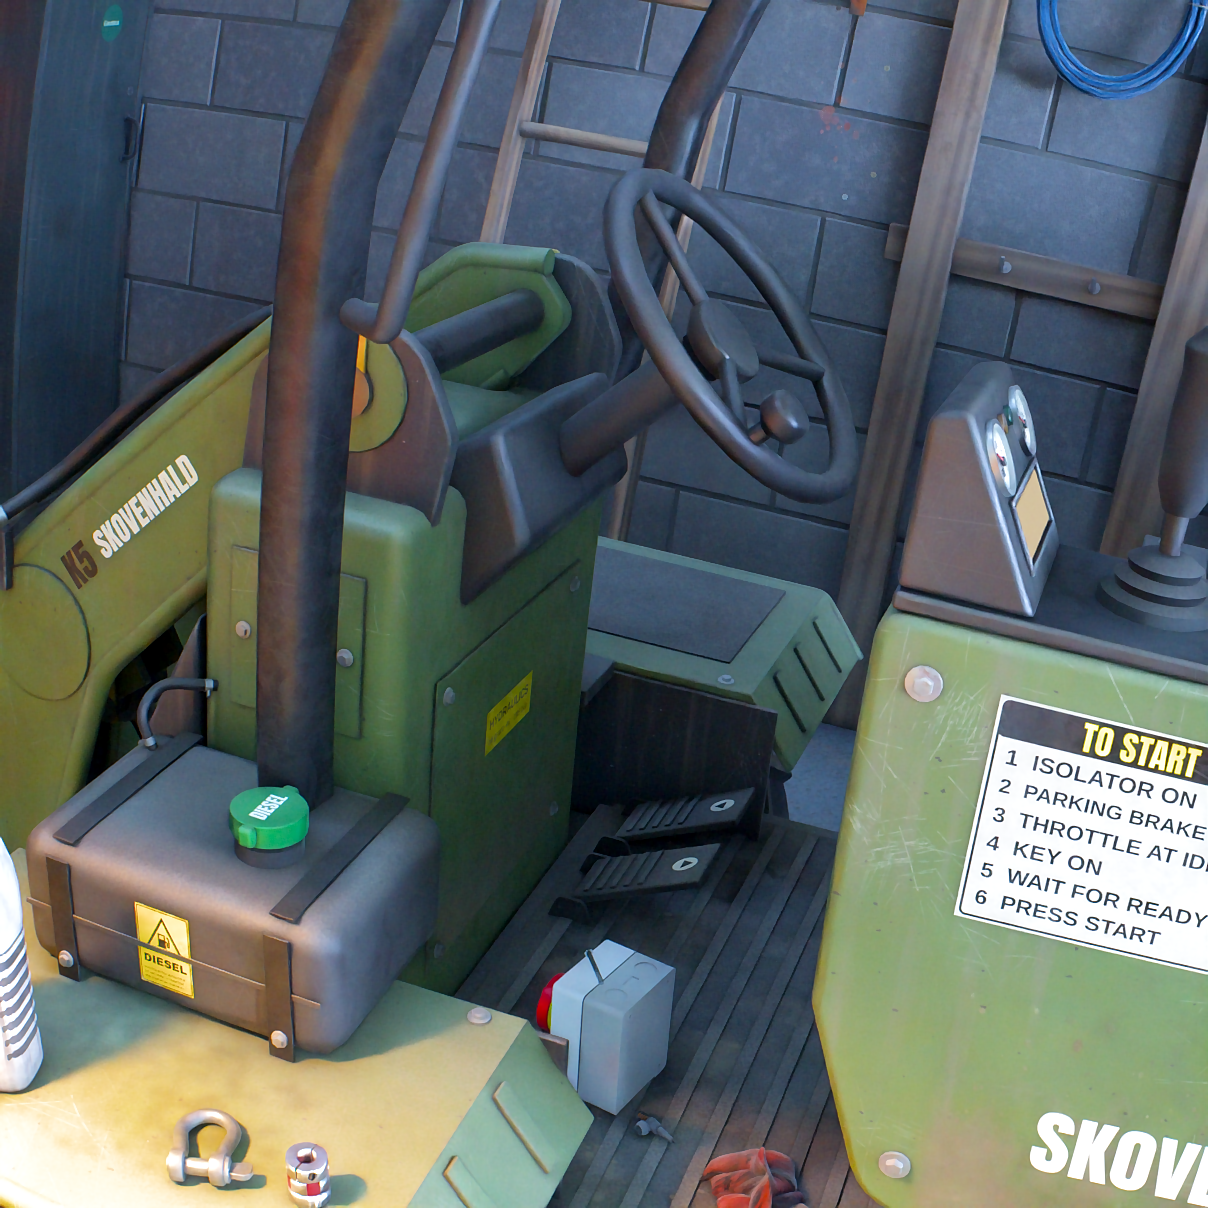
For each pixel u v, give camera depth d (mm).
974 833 986
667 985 1444
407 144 2985
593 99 2945
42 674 1316
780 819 1981
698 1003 1598
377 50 887
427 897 1231
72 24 2586
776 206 3019
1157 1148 1069
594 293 1522
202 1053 1069
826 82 2921
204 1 2869
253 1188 970
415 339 1179
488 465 1272
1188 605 988
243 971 1069
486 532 1294
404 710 1253
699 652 1907
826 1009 1041
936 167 2929
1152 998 1024
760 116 2950
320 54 2916
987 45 2839
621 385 1361
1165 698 948
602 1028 1377
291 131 2977
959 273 3027
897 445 3134
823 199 3007
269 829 1089
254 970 1067
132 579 1279
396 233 3061
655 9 2877
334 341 994
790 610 2093
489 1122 1129
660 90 2936
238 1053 1083
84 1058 1017
